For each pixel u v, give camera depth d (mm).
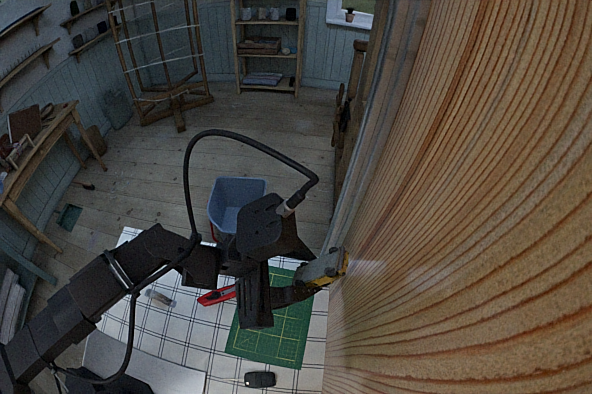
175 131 1996
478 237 100
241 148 1873
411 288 167
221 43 2185
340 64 2282
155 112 2079
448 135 136
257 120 2106
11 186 691
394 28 164
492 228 90
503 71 76
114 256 175
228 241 234
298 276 334
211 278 220
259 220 198
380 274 242
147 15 1819
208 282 217
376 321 225
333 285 516
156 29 1449
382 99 226
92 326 148
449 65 128
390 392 148
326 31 2002
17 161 779
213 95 2380
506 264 76
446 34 124
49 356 102
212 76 2523
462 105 118
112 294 147
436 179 152
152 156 1797
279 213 190
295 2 1777
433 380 102
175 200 1546
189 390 386
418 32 161
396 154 235
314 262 325
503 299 72
